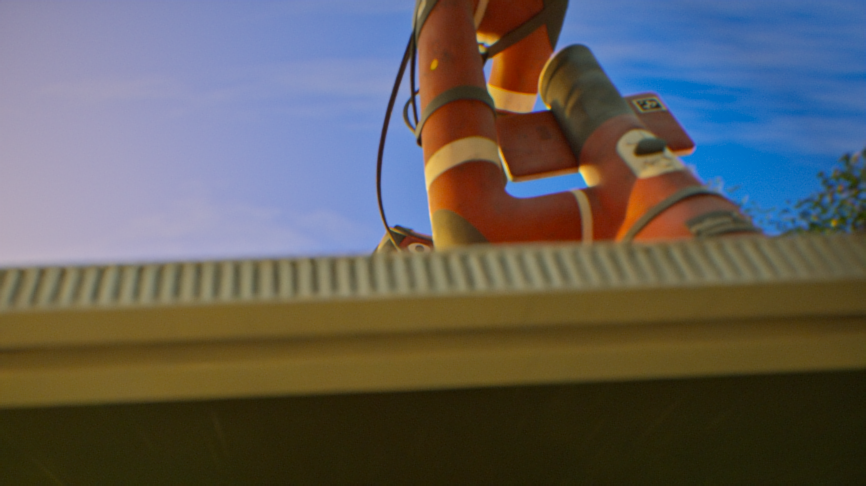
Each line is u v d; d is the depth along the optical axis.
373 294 0.296
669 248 0.319
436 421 0.452
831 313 0.346
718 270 0.310
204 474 0.514
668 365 0.348
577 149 0.660
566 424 0.469
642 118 0.696
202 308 0.296
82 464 0.483
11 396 0.338
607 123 0.617
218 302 0.293
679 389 0.430
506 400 0.429
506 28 0.721
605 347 0.330
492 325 0.321
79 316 0.296
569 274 0.307
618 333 0.336
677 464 0.557
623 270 0.310
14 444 0.446
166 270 0.308
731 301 0.315
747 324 0.340
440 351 0.328
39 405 0.399
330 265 0.315
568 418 0.460
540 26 0.720
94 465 0.486
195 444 0.463
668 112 0.699
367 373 0.337
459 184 0.653
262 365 0.324
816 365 0.358
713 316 0.326
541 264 0.315
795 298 0.316
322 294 0.297
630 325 0.340
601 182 0.606
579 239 0.628
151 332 0.310
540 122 0.725
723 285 0.303
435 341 0.333
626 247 0.320
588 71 0.674
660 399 0.442
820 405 0.466
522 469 0.546
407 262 0.316
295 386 0.345
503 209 0.639
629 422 0.473
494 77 0.796
